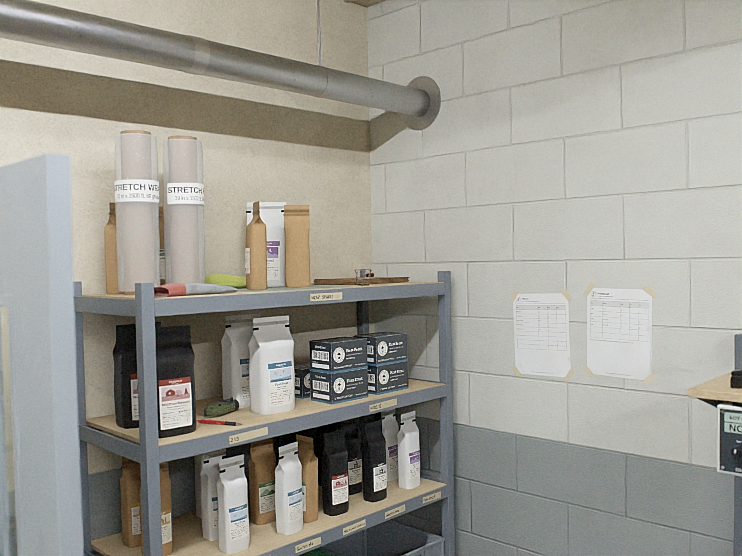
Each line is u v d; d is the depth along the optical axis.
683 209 2.100
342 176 2.884
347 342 2.324
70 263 1.183
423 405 2.828
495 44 2.544
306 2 2.749
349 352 2.330
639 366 2.206
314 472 2.271
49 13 1.732
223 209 2.482
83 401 2.086
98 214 2.162
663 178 2.139
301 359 2.731
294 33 2.707
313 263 2.775
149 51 1.931
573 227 2.353
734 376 1.699
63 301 1.174
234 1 2.512
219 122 2.470
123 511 2.086
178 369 1.898
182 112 2.367
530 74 2.449
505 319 2.549
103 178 2.173
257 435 2.012
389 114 2.912
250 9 2.562
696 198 2.072
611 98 2.246
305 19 2.745
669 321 2.138
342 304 2.883
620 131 2.229
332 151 2.845
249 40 2.559
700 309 2.073
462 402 2.693
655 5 2.137
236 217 2.521
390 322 2.941
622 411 2.250
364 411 2.315
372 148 2.985
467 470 2.685
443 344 2.621
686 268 2.098
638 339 2.205
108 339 2.184
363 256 2.968
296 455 2.220
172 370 1.886
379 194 2.964
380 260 2.970
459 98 2.663
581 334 2.343
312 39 2.771
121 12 2.211
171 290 1.851
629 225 2.218
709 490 2.065
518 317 2.509
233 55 2.116
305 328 2.745
